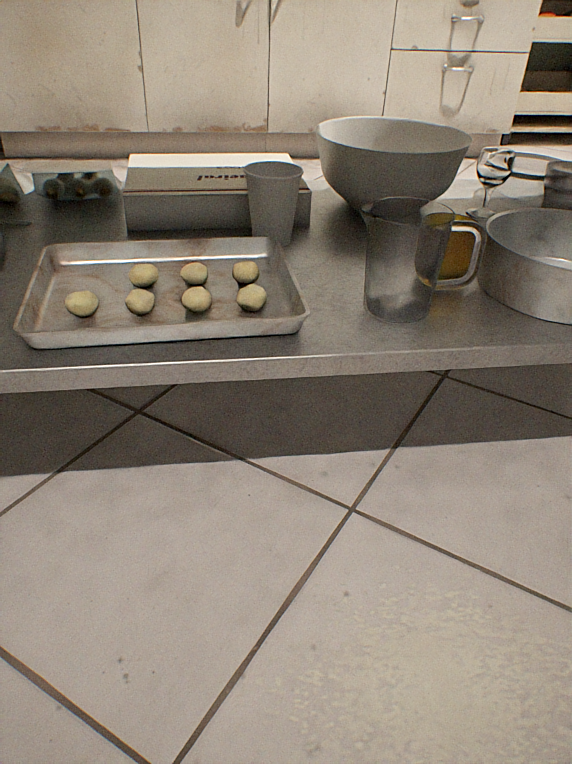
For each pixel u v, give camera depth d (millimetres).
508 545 758
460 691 602
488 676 615
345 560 730
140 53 1919
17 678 597
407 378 1059
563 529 783
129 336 656
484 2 1975
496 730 572
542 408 1000
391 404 994
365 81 2064
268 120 2094
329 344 685
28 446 877
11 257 849
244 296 723
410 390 1029
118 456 867
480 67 2092
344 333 707
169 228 955
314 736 561
